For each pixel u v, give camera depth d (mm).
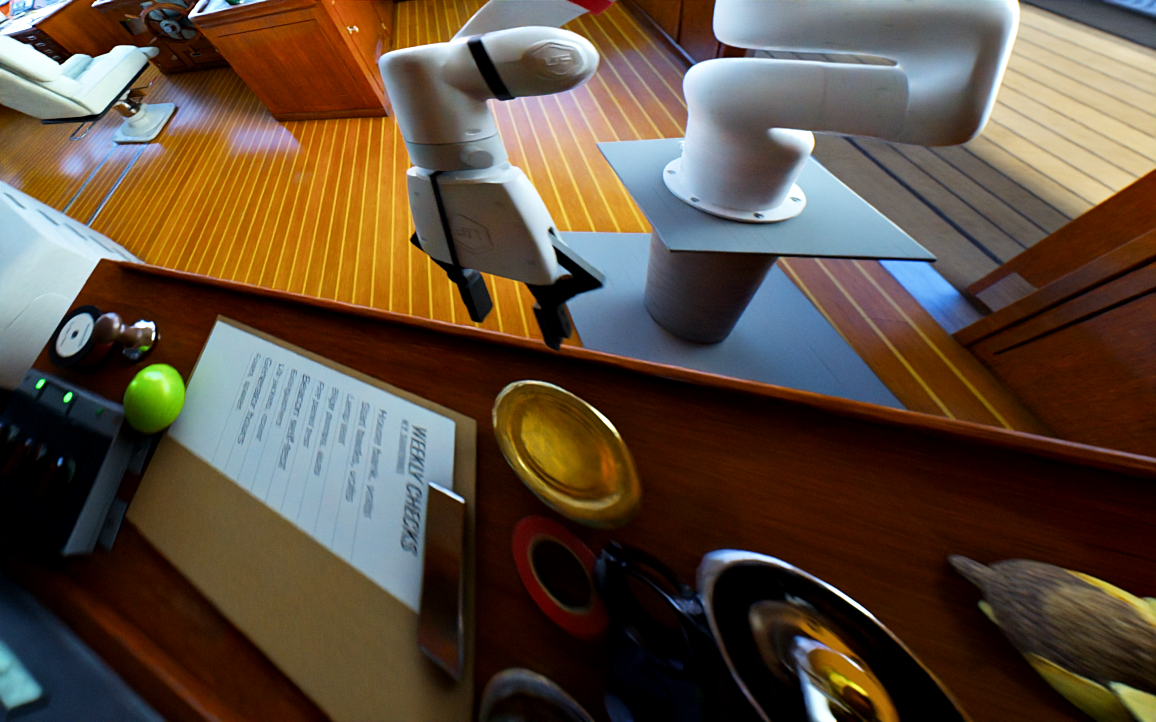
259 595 340
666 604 272
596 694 256
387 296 1209
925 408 713
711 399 338
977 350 729
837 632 238
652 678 237
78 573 396
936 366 745
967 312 781
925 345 769
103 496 426
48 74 1844
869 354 785
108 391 536
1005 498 259
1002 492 261
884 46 355
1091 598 198
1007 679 219
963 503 263
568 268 290
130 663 323
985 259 829
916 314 804
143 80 3354
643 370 356
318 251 1421
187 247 1663
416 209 355
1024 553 244
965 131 332
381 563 329
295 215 1591
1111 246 576
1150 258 485
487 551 317
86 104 2032
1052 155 922
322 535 355
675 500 304
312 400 439
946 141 342
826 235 482
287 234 1530
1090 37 1086
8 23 3929
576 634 267
